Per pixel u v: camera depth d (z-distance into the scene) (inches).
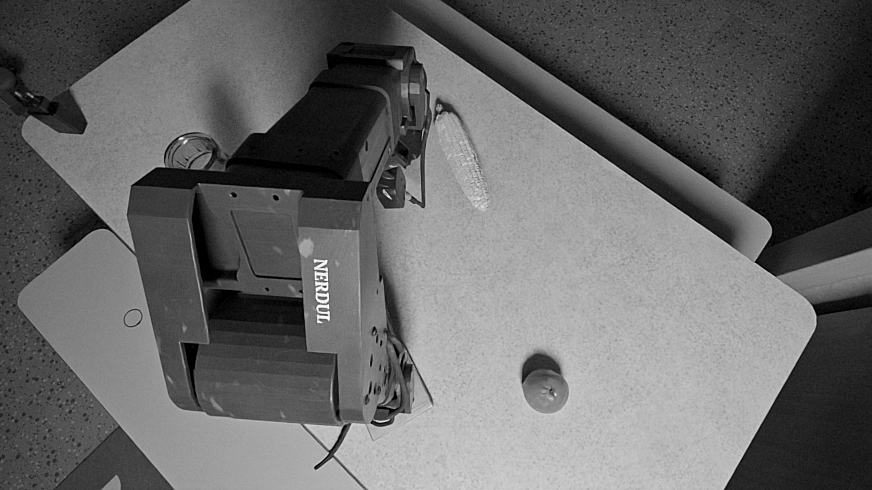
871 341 25.83
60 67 59.15
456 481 20.35
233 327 6.69
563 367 22.07
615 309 23.06
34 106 23.60
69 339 32.57
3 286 49.31
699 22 62.98
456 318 22.81
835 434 23.44
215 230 6.70
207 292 7.43
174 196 5.60
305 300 5.95
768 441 27.25
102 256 34.69
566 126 39.10
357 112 8.70
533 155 26.02
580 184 25.43
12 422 44.75
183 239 5.68
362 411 6.66
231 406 6.65
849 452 22.00
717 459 20.78
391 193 18.90
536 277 23.58
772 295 23.40
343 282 5.83
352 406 6.62
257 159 6.61
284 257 6.66
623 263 23.89
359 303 5.94
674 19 63.11
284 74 27.71
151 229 5.64
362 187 5.88
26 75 58.66
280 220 6.17
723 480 20.49
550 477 20.45
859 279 28.83
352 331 6.11
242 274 6.89
